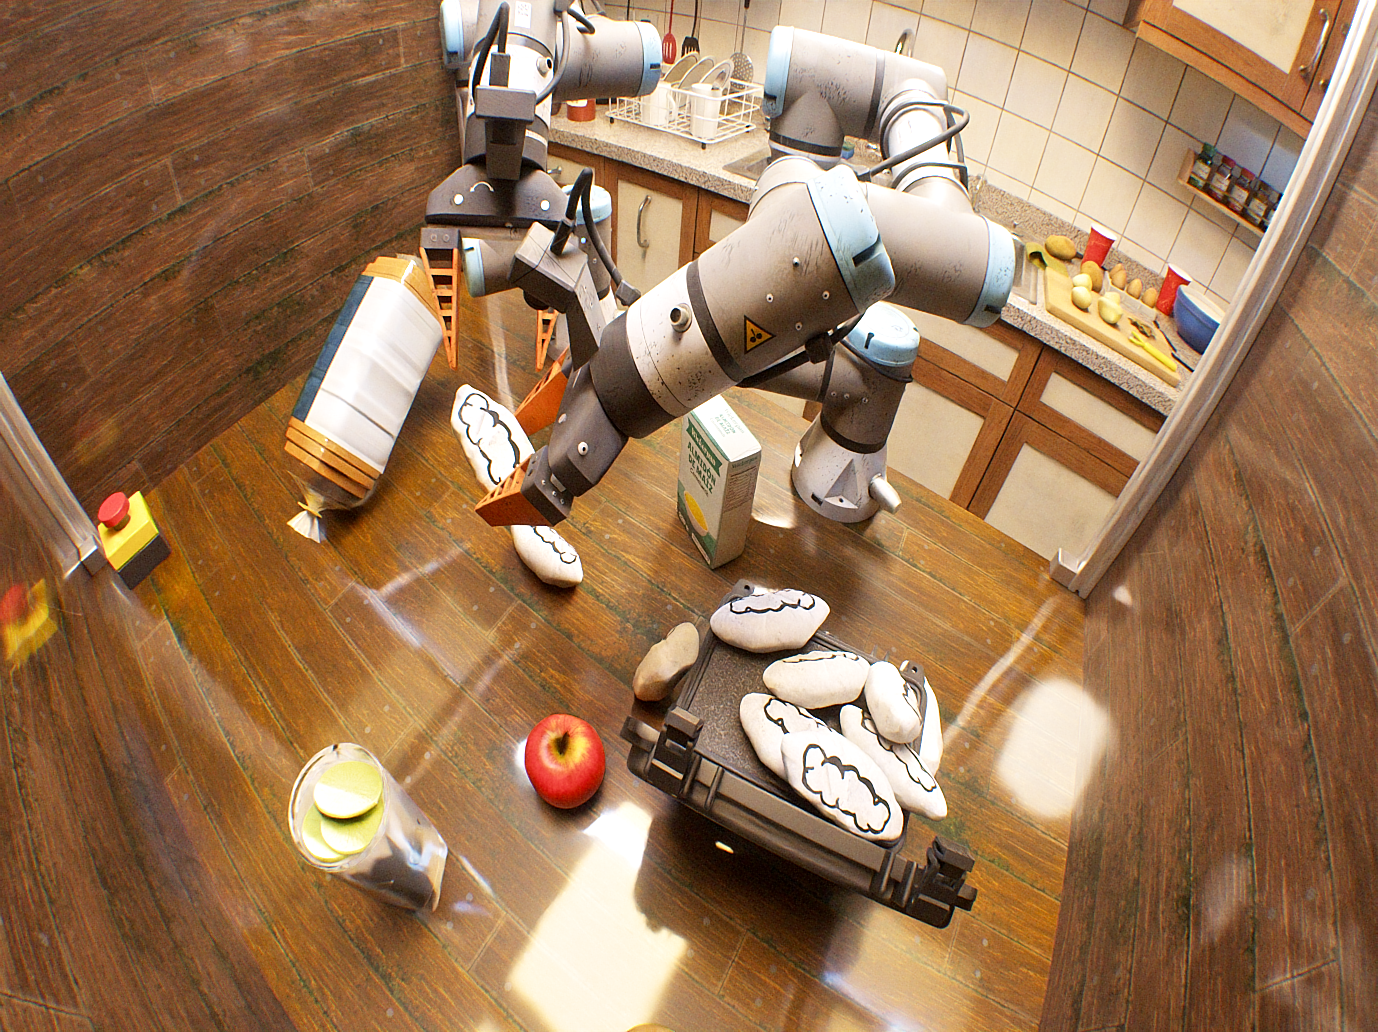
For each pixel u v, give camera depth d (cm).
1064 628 59.5
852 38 139.7
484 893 36.8
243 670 43.6
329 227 68.0
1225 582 34.1
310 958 30.6
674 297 27.2
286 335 67.9
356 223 71.9
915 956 37.0
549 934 35.8
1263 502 31.7
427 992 31.4
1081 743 49.1
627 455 69.3
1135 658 44.9
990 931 38.2
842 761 33.9
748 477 52.9
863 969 36.3
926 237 30.6
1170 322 117.9
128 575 44.5
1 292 29.9
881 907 39.5
